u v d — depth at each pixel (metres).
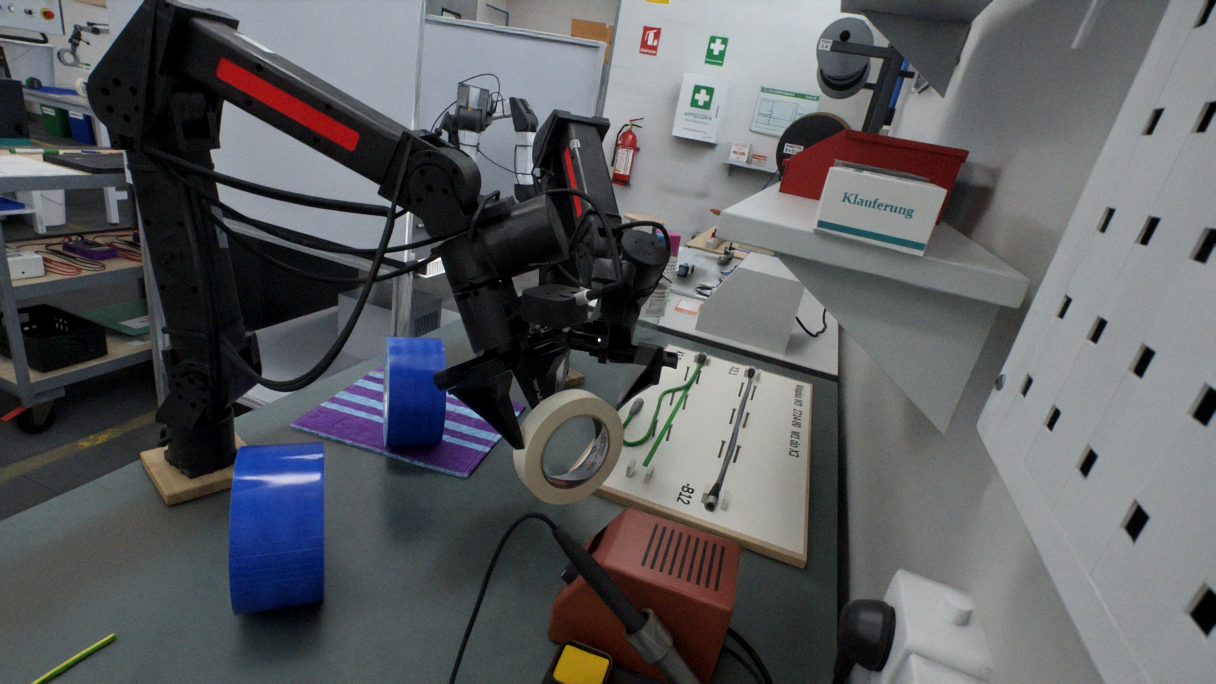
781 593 0.651
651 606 0.498
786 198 0.613
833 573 0.697
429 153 0.513
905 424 0.684
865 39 2.230
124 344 2.292
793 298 1.336
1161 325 0.190
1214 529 0.145
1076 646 0.264
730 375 1.174
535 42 2.597
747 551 0.707
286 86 0.501
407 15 1.446
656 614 0.499
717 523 0.726
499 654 0.520
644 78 4.746
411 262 1.686
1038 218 0.466
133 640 0.475
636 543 0.531
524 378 0.619
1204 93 0.205
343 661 0.489
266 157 1.717
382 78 1.517
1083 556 0.194
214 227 0.578
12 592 0.494
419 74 1.499
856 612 0.375
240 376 0.622
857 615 0.373
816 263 0.454
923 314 0.439
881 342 0.454
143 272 2.165
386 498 0.683
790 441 0.959
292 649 0.491
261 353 2.349
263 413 0.798
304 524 0.471
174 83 0.515
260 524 0.459
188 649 0.476
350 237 1.697
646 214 4.883
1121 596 0.171
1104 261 0.239
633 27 4.665
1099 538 0.189
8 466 1.875
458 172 0.518
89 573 0.524
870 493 0.754
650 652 0.450
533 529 0.678
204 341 0.588
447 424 0.843
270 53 0.519
